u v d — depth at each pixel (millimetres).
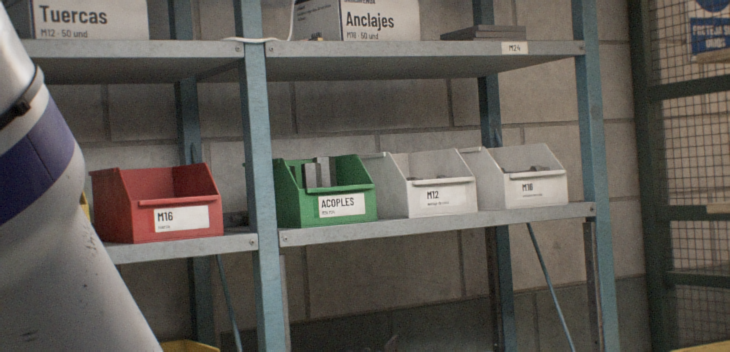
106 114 2042
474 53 1933
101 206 1801
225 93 2156
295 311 2218
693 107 2533
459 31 2030
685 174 2759
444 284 2397
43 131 455
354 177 1911
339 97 2281
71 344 489
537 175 2006
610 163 2641
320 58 1803
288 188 1816
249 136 1725
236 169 2163
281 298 1739
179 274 2099
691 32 2520
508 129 2494
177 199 1664
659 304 2641
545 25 2555
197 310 2023
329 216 1804
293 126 2230
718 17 2823
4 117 432
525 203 2005
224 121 2153
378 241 2318
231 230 1931
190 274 2037
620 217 2651
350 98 2294
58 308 480
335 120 2275
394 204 1925
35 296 472
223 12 2159
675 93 2543
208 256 2037
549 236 2544
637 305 2669
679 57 2760
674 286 2657
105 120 2041
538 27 2544
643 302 2679
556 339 2545
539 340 2521
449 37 2057
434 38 2402
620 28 2667
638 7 2637
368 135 2316
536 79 2538
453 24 2428
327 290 2255
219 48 1696
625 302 2651
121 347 511
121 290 520
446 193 1920
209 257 2039
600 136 2073
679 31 2762
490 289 2380
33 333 478
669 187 2732
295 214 1797
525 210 1979
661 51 2731
